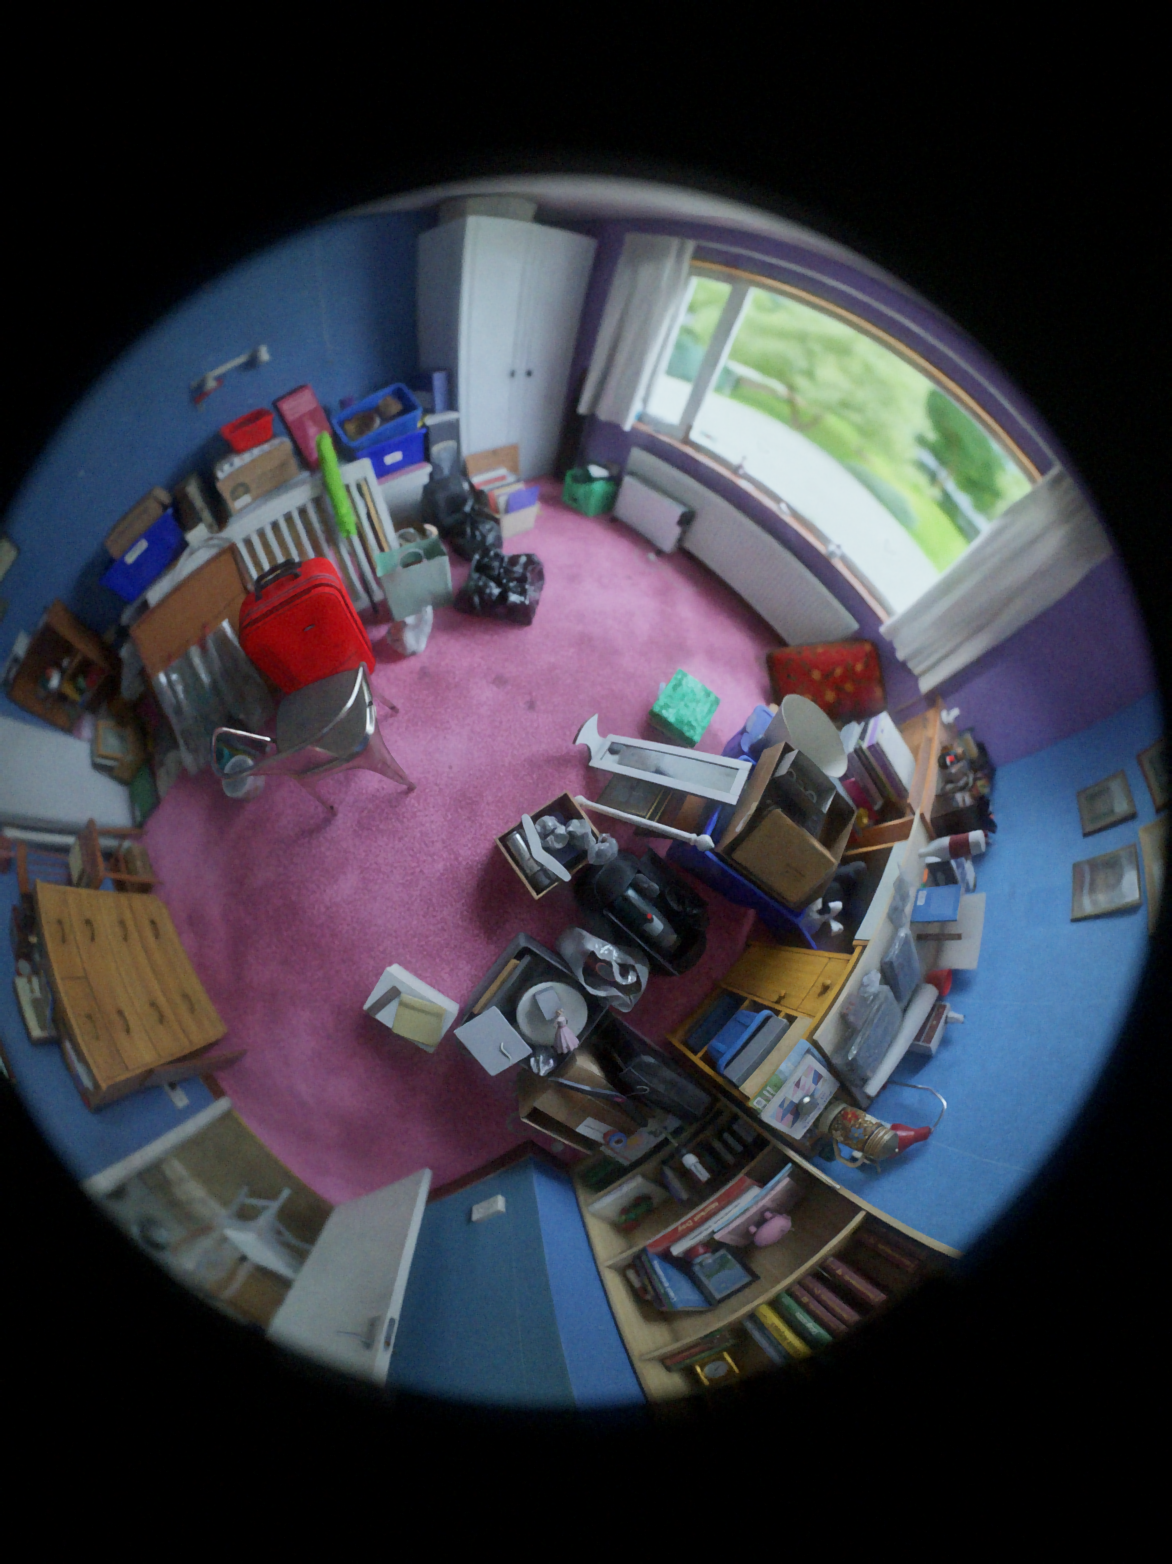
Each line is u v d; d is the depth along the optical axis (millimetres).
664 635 1750
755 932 1386
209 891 1088
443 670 1522
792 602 1561
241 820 1207
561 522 1940
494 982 948
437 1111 1011
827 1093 532
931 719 1105
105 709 968
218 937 1041
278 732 909
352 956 1153
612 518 1986
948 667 898
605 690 1599
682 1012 1255
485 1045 880
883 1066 523
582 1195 767
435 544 1386
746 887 1028
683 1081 776
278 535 1096
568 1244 466
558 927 1300
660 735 1573
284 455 821
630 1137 845
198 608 943
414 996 1049
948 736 987
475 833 1354
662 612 1800
